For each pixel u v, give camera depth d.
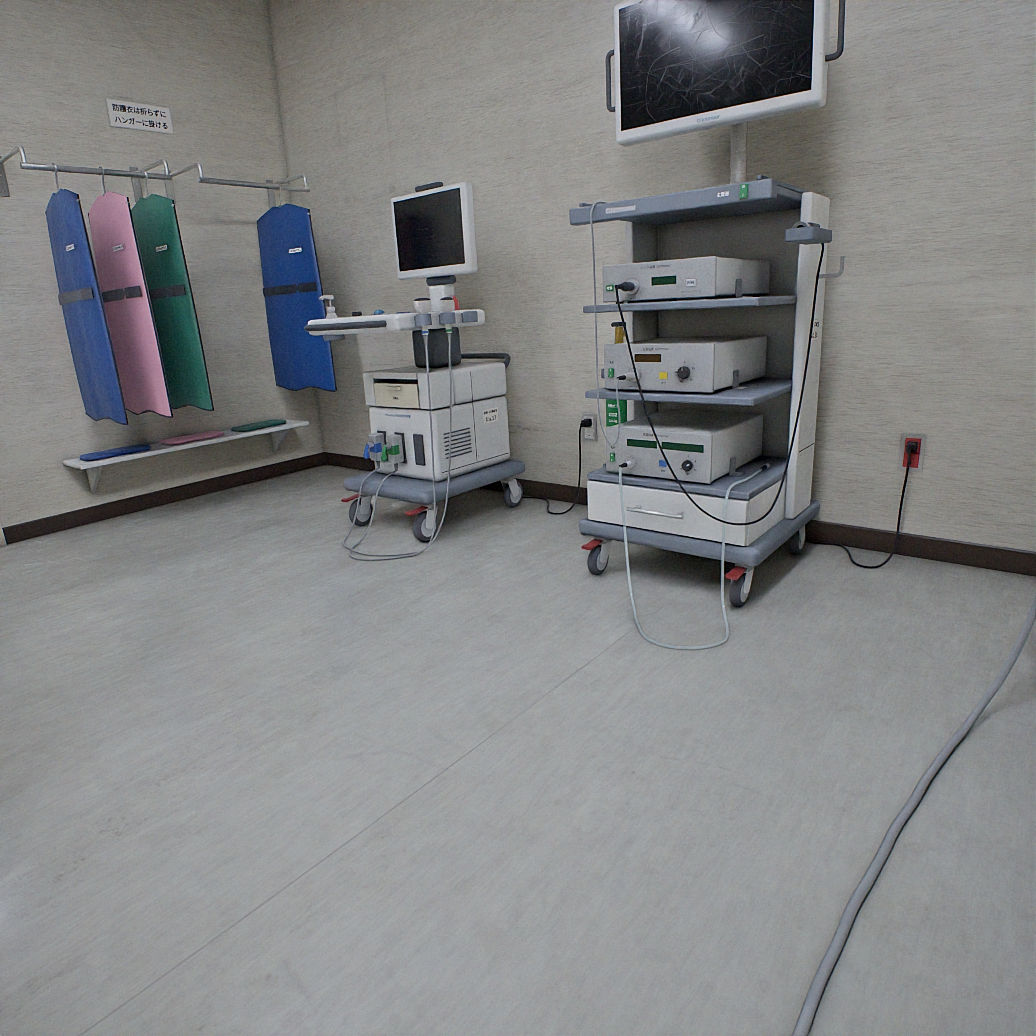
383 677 1.678
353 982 0.895
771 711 1.445
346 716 1.520
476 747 1.387
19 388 2.904
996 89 1.769
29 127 2.771
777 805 1.173
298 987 0.891
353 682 1.662
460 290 3.165
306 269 3.369
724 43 1.802
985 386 1.978
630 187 2.510
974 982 0.834
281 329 3.594
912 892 0.976
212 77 3.323
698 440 1.894
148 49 3.074
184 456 3.527
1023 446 1.956
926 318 2.028
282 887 1.058
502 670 1.680
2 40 2.642
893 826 1.084
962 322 1.971
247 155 3.531
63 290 2.782
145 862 1.119
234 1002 0.872
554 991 0.869
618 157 2.507
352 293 3.648
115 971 0.920
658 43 1.911
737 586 1.899
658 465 1.995
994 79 1.765
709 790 1.222
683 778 1.258
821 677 1.561
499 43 2.686
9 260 2.798
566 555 2.434
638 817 1.168
